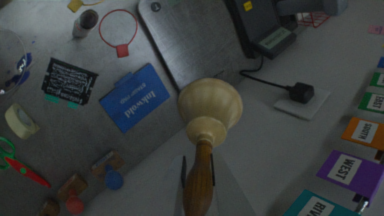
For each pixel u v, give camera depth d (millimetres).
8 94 261
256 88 478
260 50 448
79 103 317
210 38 415
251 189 290
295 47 555
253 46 458
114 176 329
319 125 322
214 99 249
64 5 275
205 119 229
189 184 175
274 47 436
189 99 262
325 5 361
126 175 422
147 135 422
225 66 454
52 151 327
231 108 258
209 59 428
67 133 336
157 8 340
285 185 271
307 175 266
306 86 359
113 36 336
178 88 412
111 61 347
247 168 323
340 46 469
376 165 176
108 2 312
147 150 431
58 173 341
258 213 256
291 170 285
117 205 363
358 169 188
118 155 377
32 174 304
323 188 239
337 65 417
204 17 395
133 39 356
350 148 260
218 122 230
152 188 367
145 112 391
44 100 300
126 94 363
